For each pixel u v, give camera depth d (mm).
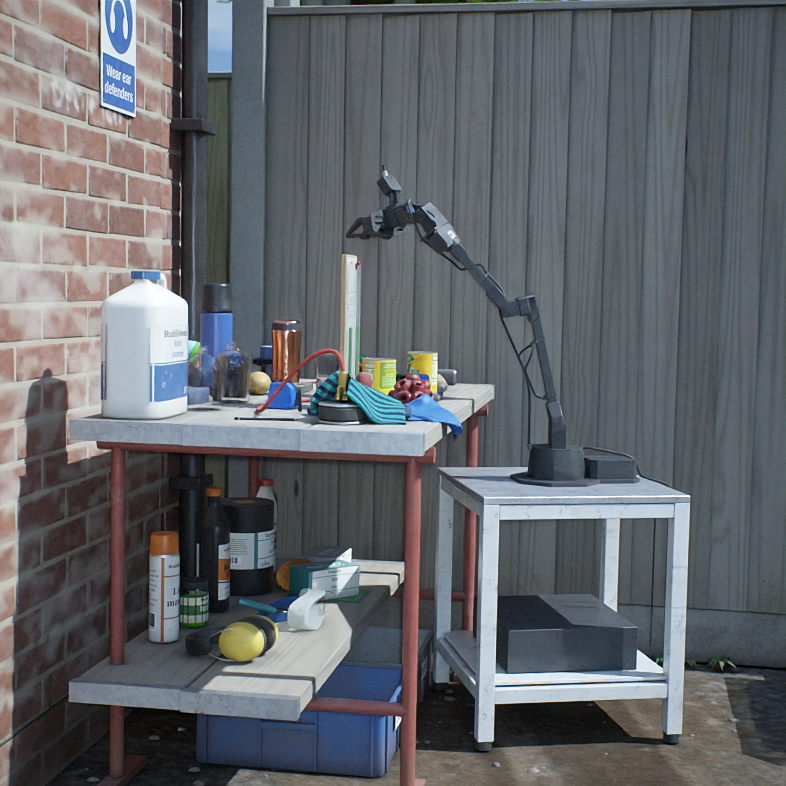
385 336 3768
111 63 2893
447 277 3718
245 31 3745
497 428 3730
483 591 2892
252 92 3755
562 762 2878
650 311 3631
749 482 3614
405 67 3696
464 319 3723
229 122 4930
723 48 3540
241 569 3269
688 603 3672
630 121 3599
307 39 3736
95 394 2875
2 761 2509
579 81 3618
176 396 2600
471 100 3672
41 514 2633
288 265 3800
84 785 2697
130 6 2991
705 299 3599
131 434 2490
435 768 2825
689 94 3571
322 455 2558
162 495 3324
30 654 2611
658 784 2763
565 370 3686
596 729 3098
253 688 2531
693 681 3497
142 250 3129
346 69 3731
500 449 3733
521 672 3001
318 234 3779
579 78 3617
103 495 2947
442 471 3282
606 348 3661
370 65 3712
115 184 2956
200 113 3300
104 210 2897
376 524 3817
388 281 3754
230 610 3130
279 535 3869
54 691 2726
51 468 2673
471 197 3692
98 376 2893
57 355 2686
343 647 2869
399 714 2573
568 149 3639
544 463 3094
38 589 2632
